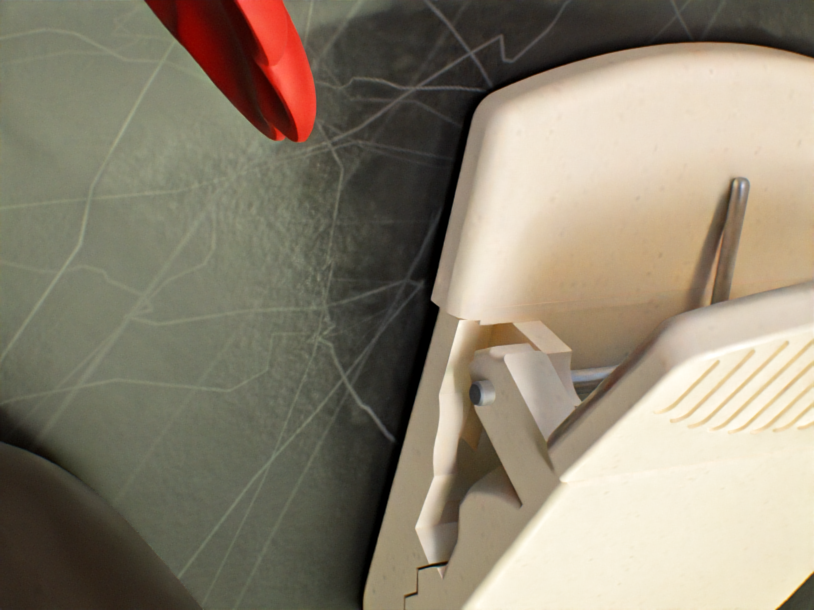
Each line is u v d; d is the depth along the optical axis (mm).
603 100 169
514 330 174
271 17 119
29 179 152
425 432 177
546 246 172
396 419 181
